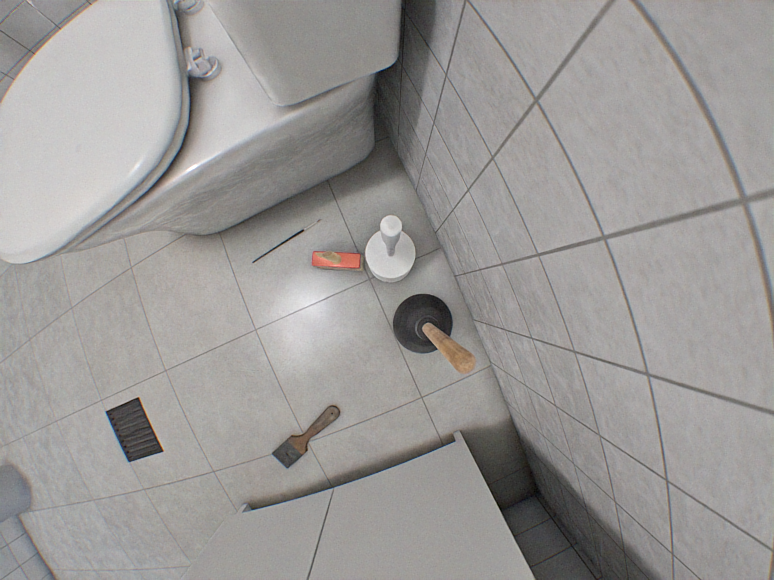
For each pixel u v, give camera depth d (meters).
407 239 0.597
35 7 0.353
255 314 0.732
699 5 0.065
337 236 0.737
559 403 0.388
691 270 0.129
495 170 0.314
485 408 0.725
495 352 0.639
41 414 0.719
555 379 0.376
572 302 0.271
